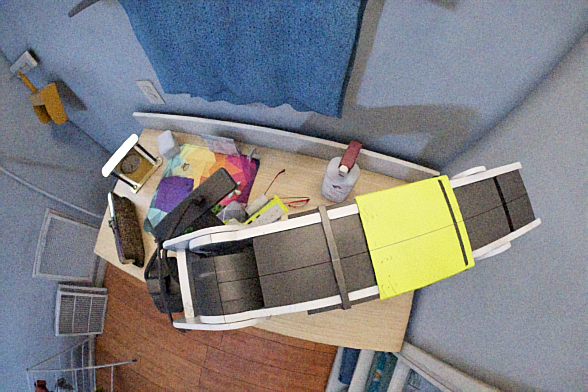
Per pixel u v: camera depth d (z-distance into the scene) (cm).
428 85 34.4
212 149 64.7
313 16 19.3
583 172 12.8
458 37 22.6
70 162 90.5
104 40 32.2
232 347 124.6
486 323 27.0
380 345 50.4
